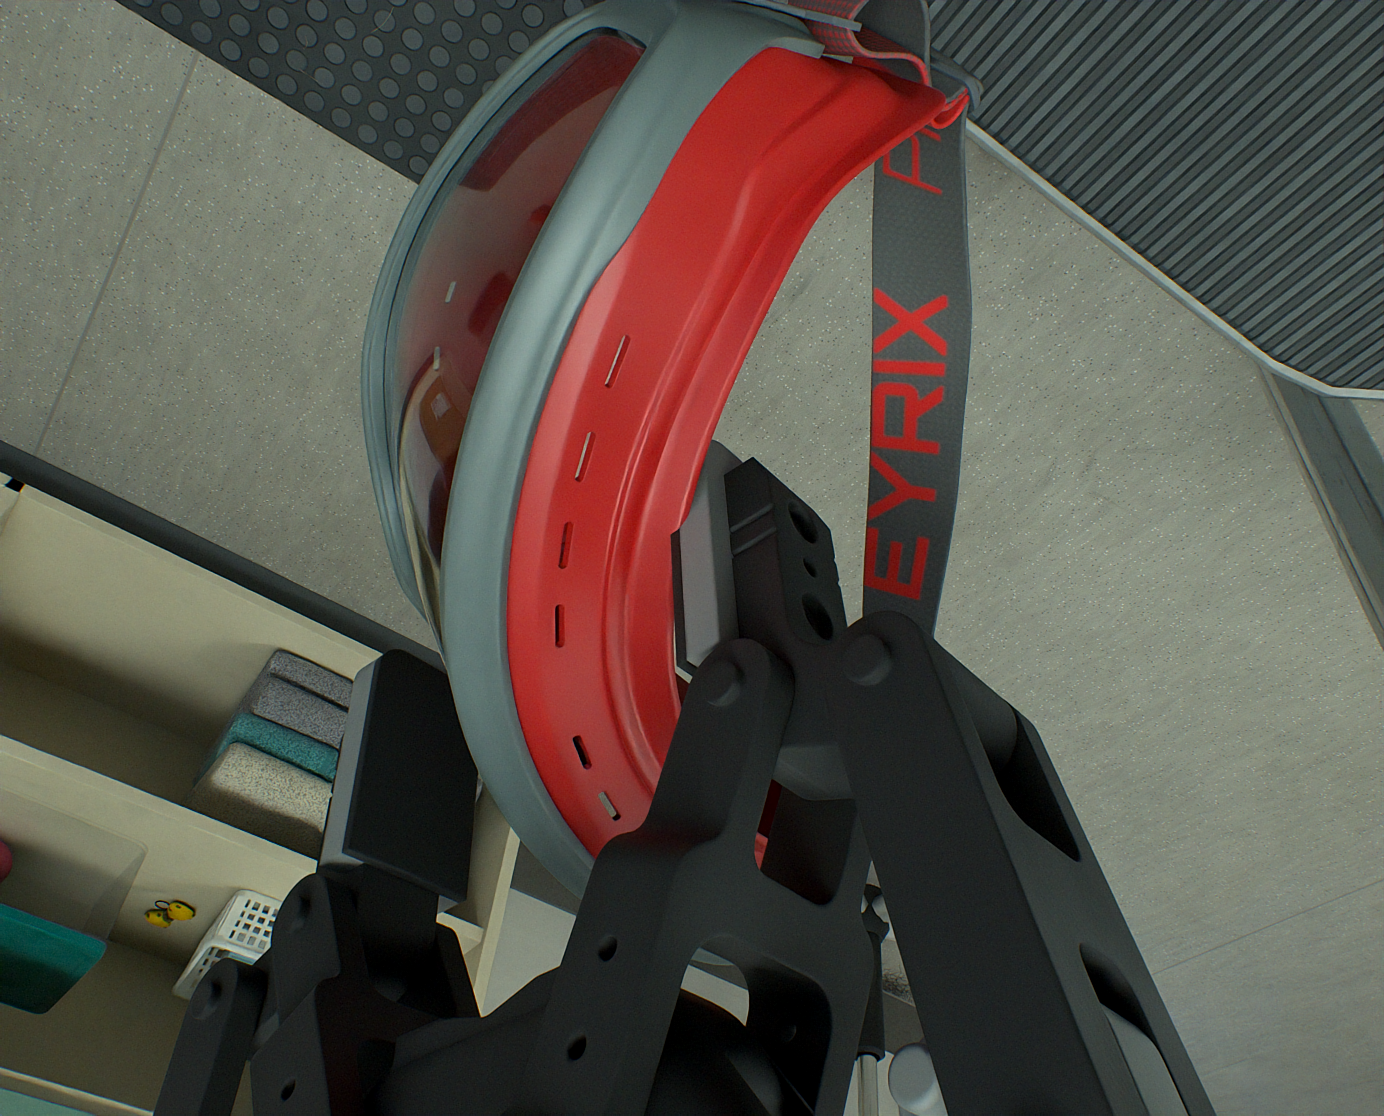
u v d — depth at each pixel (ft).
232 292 4.399
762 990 0.443
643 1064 0.358
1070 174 0.947
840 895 0.431
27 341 4.645
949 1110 0.295
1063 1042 0.285
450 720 0.644
